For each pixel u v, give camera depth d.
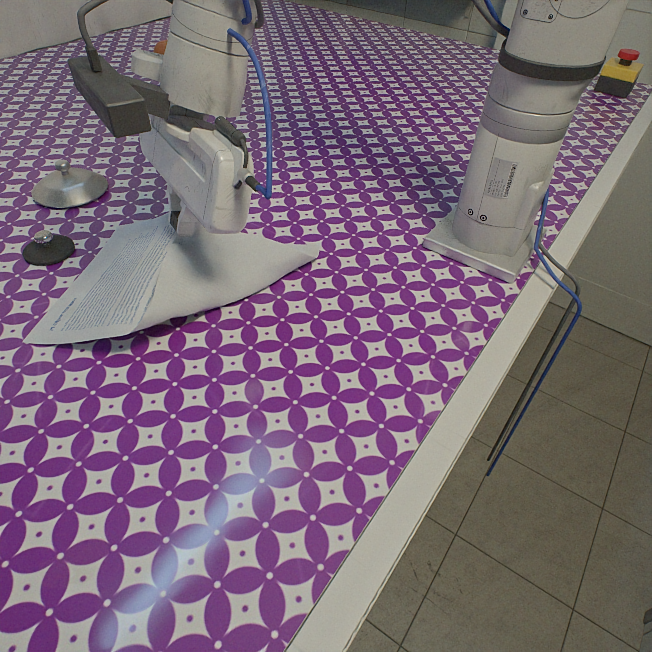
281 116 0.913
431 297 0.571
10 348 0.489
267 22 1.350
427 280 0.593
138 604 0.334
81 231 0.632
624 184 1.552
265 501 0.389
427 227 0.674
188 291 0.502
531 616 1.154
